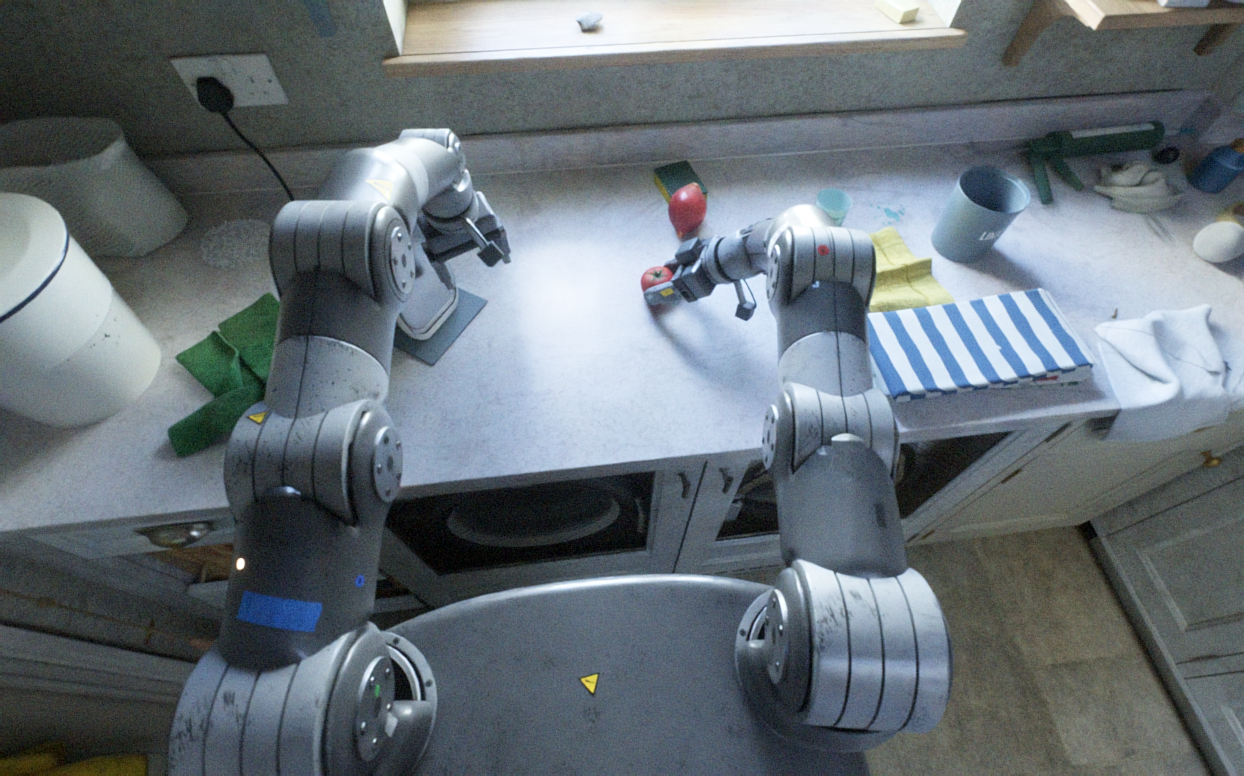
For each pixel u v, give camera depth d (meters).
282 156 1.079
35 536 0.861
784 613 0.393
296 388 0.396
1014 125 1.231
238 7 0.890
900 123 1.190
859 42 1.032
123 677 1.100
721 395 0.909
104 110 0.993
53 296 0.719
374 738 0.379
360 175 0.476
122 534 0.916
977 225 0.989
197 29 0.908
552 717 0.475
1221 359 0.936
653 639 0.507
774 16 1.065
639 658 0.499
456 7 1.060
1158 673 1.561
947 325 0.935
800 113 1.169
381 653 0.400
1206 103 1.234
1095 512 1.571
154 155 1.063
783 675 0.387
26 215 0.739
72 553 0.931
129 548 0.943
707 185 1.162
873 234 1.095
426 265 0.883
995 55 1.116
